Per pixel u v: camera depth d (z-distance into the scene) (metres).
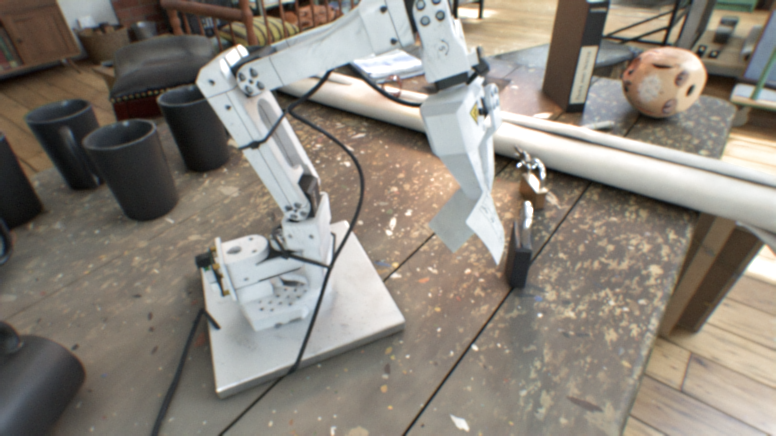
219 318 0.449
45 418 0.344
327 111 0.900
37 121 0.658
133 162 0.560
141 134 0.616
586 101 0.881
